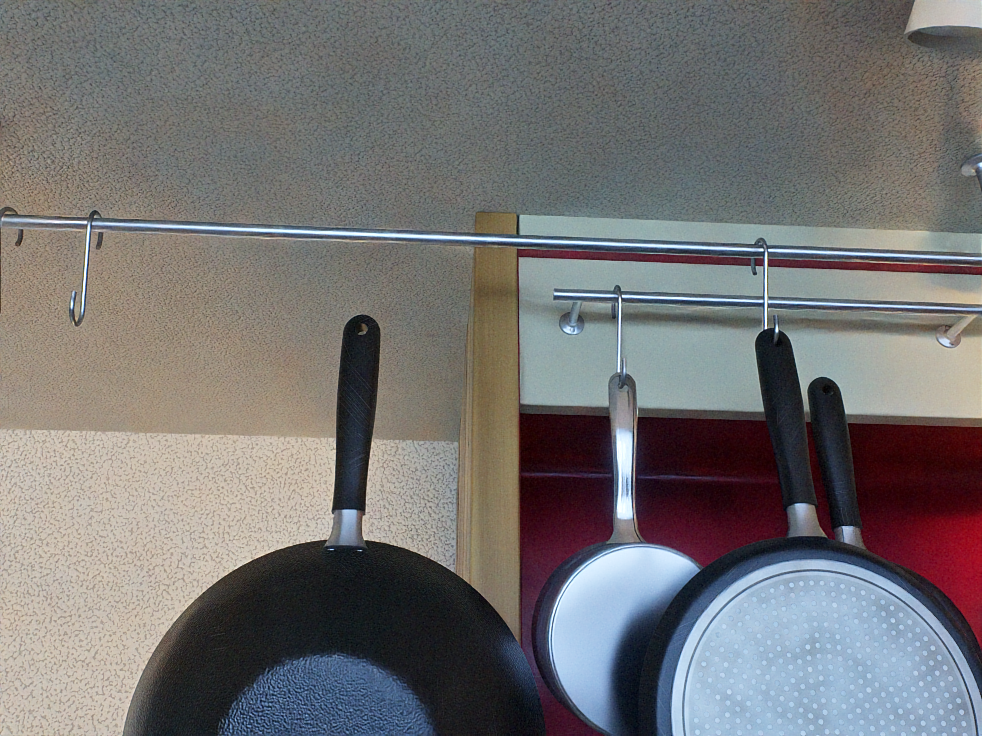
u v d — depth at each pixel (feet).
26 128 2.693
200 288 3.492
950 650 2.101
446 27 2.342
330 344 3.893
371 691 1.868
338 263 3.330
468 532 2.805
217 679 1.902
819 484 4.885
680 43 2.385
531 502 4.745
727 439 4.563
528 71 2.477
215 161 2.822
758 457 4.783
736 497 4.826
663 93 2.548
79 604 4.380
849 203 2.991
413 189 2.940
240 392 4.332
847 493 2.567
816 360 2.991
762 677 2.057
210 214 3.067
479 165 2.831
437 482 4.763
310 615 1.961
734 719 2.024
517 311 2.879
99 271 3.389
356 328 2.409
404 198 2.982
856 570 2.149
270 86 2.533
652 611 2.319
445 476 4.781
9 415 4.595
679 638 2.084
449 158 2.802
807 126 2.664
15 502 4.582
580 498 4.771
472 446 2.664
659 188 2.927
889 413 2.921
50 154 2.797
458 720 1.909
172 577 4.463
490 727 1.957
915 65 2.448
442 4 2.276
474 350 2.805
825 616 2.110
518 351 2.853
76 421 4.658
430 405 4.453
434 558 4.583
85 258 2.443
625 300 2.826
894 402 2.939
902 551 4.748
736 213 3.044
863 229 3.111
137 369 4.119
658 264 3.123
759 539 4.730
